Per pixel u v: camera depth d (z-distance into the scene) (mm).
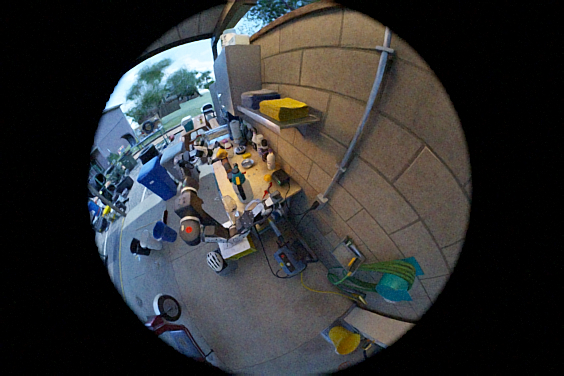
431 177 150
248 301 929
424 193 183
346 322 658
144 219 1357
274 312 855
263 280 1121
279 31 245
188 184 504
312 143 587
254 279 1121
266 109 434
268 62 463
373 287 434
